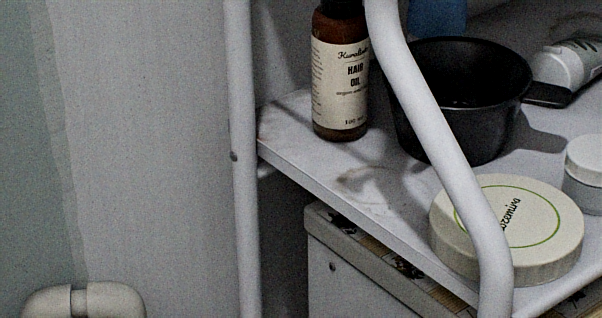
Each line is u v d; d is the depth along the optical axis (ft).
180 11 2.513
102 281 2.548
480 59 2.632
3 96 2.309
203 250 2.929
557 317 2.326
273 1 2.687
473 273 2.173
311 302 2.830
